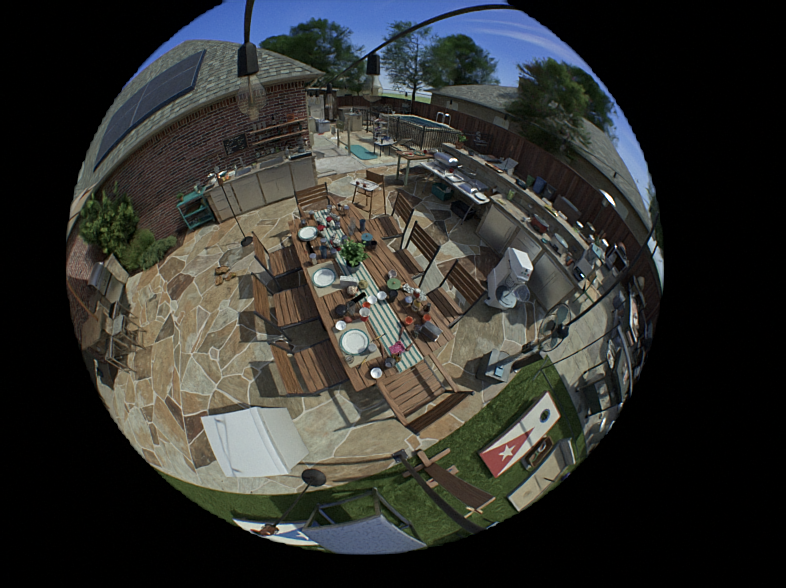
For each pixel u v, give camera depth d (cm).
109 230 170.0
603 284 259.5
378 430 159.5
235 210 381.6
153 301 235.1
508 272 219.2
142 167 202.9
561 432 93.1
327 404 179.0
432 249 226.9
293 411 169.2
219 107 242.3
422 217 393.6
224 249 329.0
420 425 108.2
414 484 106.5
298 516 60.5
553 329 103.5
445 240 351.0
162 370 158.6
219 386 172.4
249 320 241.1
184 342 201.0
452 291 279.5
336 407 177.2
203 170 322.9
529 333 223.9
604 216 310.5
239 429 89.2
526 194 269.0
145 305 225.2
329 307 181.7
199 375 174.8
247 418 97.4
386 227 302.0
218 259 312.2
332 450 140.9
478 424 149.7
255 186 365.5
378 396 187.2
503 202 288.5
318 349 182.4
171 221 345.6
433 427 157.8
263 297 189.2
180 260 307.8
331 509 78.6
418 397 151.0
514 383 178.2
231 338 220.1
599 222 342.1
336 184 477.6
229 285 276.6
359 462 131.6
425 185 446.2
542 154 489.8
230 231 363.7
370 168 546.7
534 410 127.9
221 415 93.2
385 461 132.3
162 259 303.0
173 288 261.4
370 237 227.7
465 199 424.9
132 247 252.4
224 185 329.0
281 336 230.9
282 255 262.2
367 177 347.8
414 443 146.3
